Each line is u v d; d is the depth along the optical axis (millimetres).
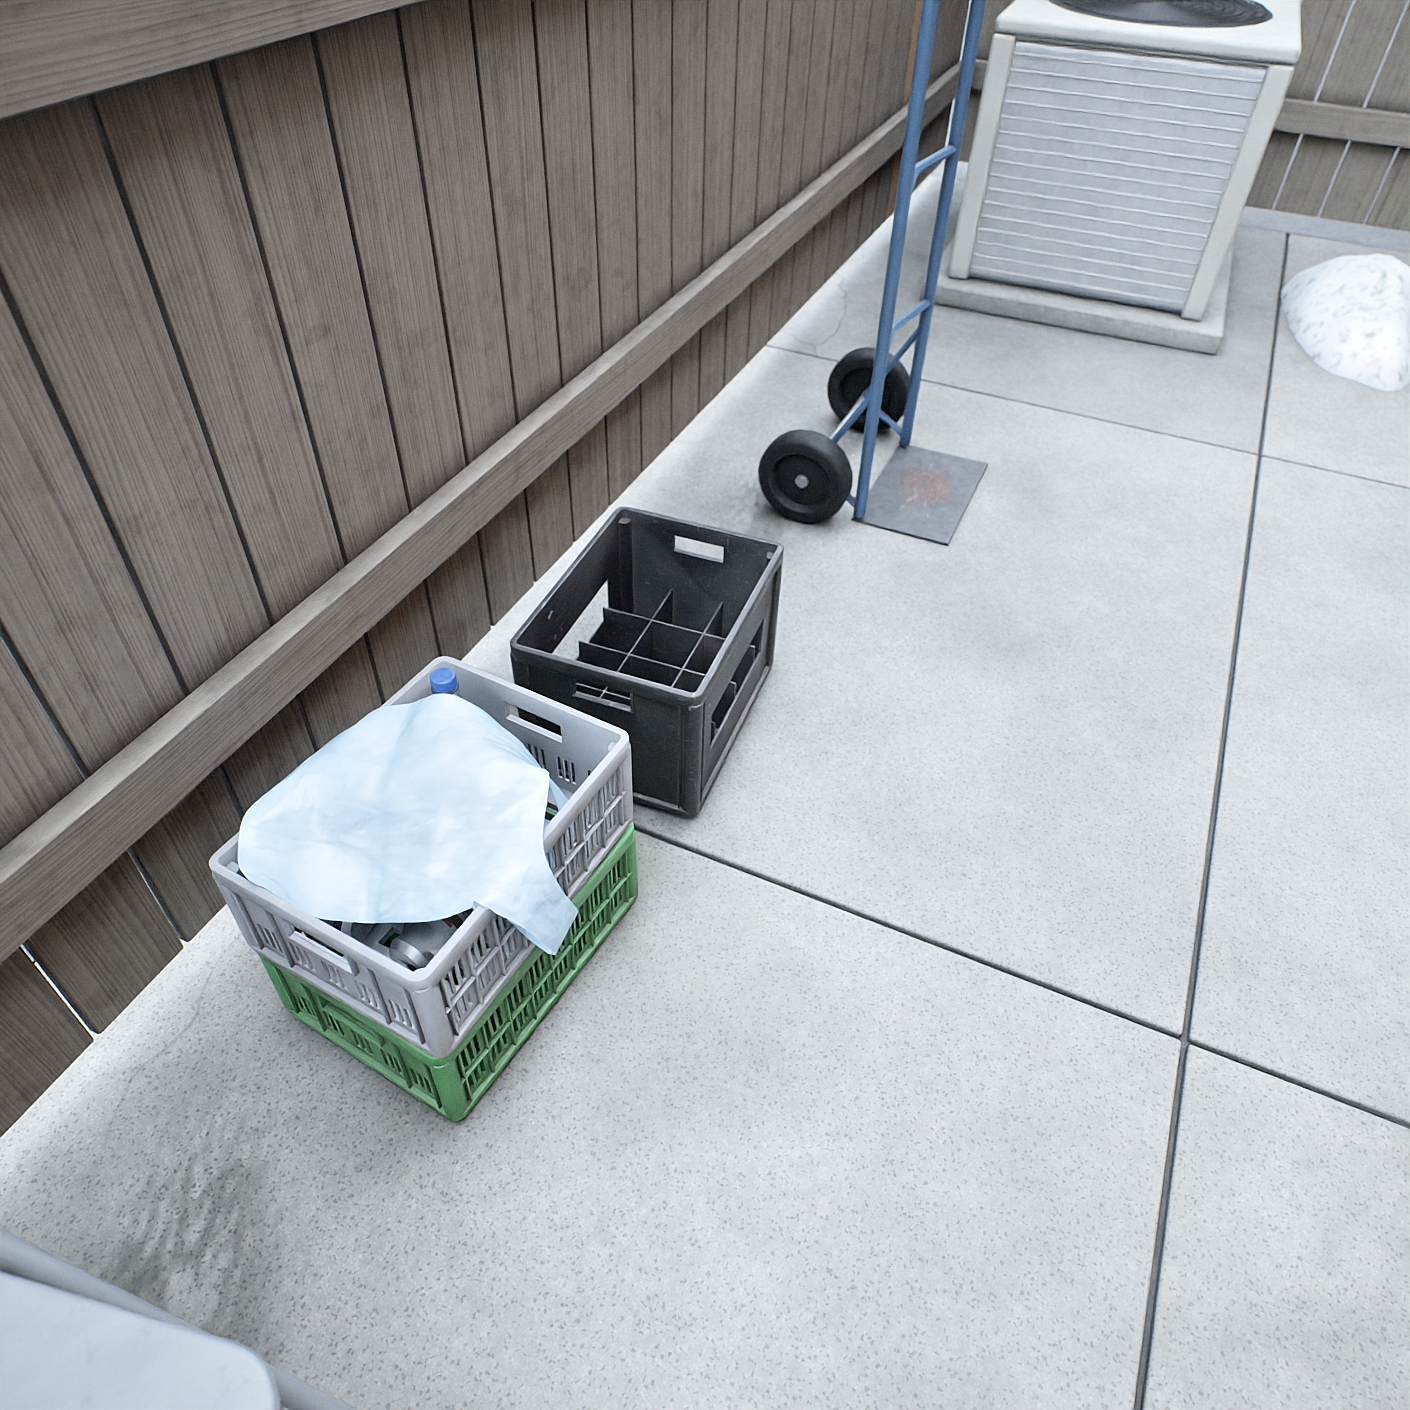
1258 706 1814
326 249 1205
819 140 2594
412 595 1581
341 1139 1229
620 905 1448
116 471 1040
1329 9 3177
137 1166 1201
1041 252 2898
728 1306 1109
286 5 1010
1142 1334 1100
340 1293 1109
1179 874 1543
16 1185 1182
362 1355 1068
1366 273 2871
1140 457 2428
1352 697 1837
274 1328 1084
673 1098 1275
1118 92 2599
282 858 1145
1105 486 2331
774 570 1644
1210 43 2451
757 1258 1144
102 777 1123
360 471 1382
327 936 1044
